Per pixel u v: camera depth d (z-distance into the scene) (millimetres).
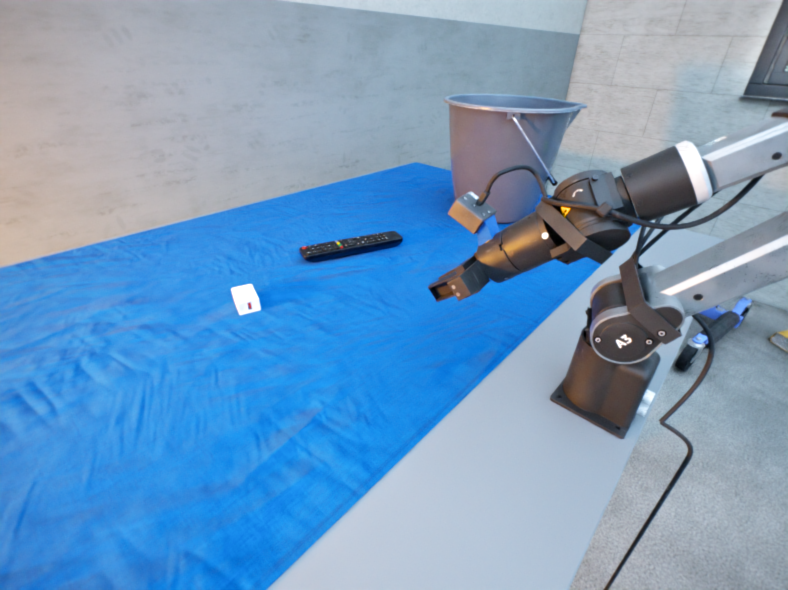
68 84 830
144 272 746
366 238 851
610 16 2219
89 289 690
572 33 2279
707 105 2075
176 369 530
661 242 948
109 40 851
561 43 2231
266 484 397
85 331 592
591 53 2344
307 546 349
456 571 337
